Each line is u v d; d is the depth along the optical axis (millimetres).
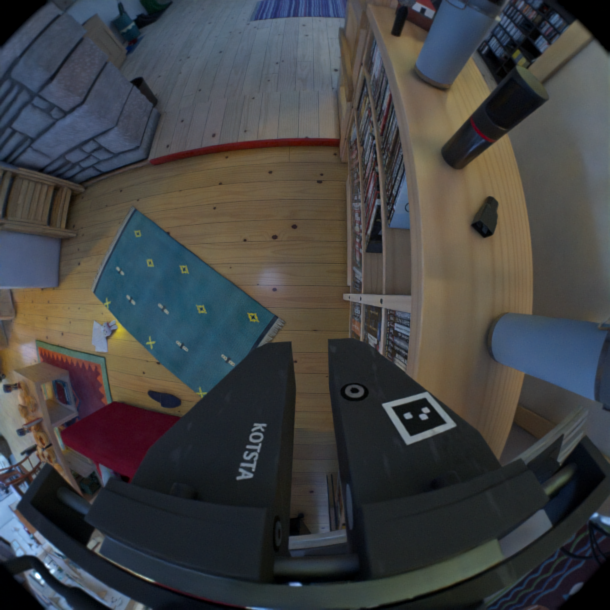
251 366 83
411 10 218
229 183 1234
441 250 294
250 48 1105
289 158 1214
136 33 1028
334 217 1226
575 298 448
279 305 1261
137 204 1260
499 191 283
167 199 1251
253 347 1271
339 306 1250
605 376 85
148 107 1009
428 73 247
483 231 279
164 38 1100
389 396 62
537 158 512
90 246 1289
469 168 284
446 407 54
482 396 302
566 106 252
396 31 251
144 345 1299
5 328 1408
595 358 102
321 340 1263
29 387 968
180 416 1323
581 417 255
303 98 1128
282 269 1250
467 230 290
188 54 1117
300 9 1043
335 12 1035
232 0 1042
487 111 159
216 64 1122
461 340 299
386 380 69
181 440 50
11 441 1590
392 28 249
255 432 53
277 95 1132
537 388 599
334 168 1209
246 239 1248
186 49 1112
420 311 303
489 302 294
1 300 1393
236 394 68
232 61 1118
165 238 1258
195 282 1264
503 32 535
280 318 1264
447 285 296
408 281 533
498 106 140
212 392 69
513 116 141
